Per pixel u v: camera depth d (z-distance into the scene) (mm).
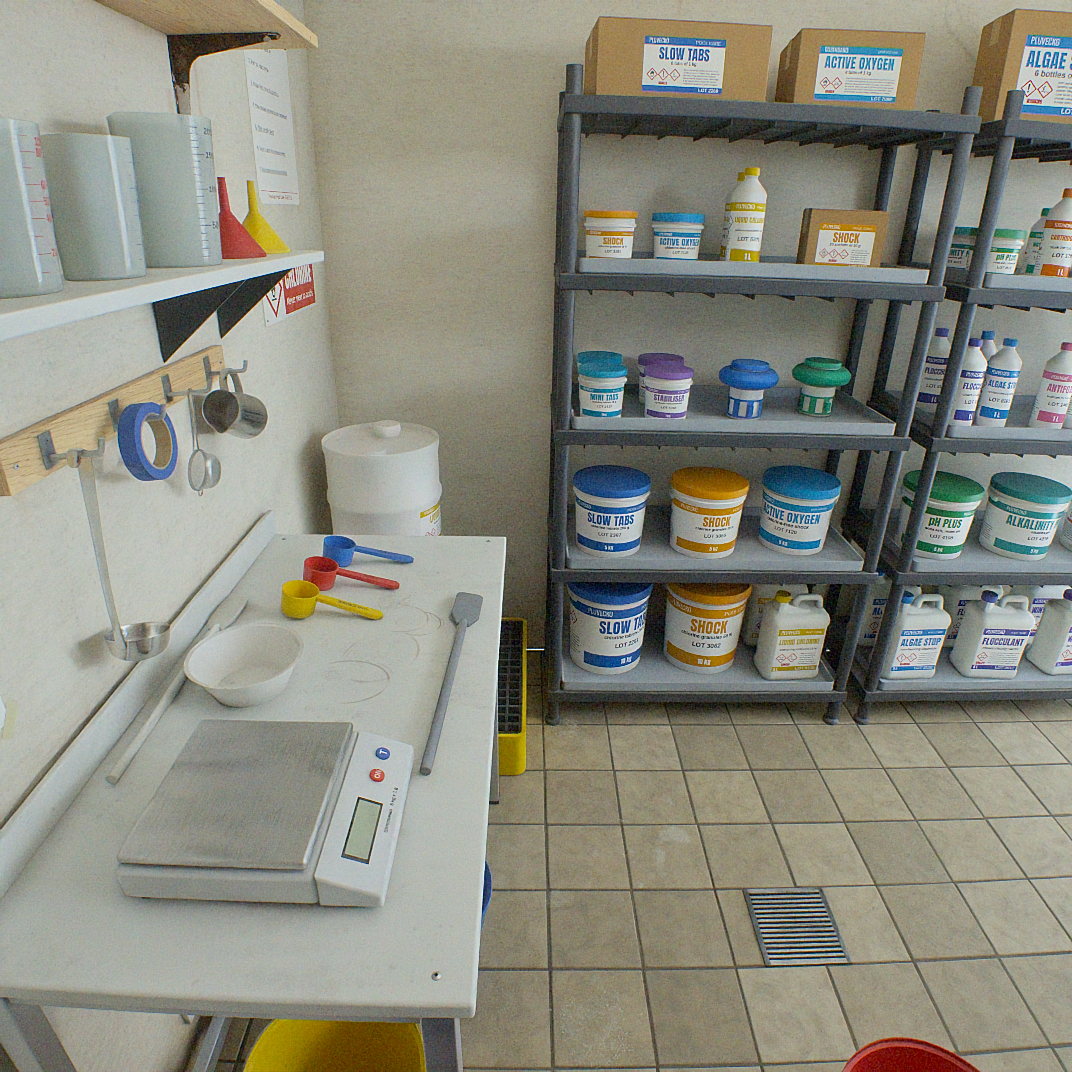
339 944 710
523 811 1909
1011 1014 1389
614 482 2021
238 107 1394
